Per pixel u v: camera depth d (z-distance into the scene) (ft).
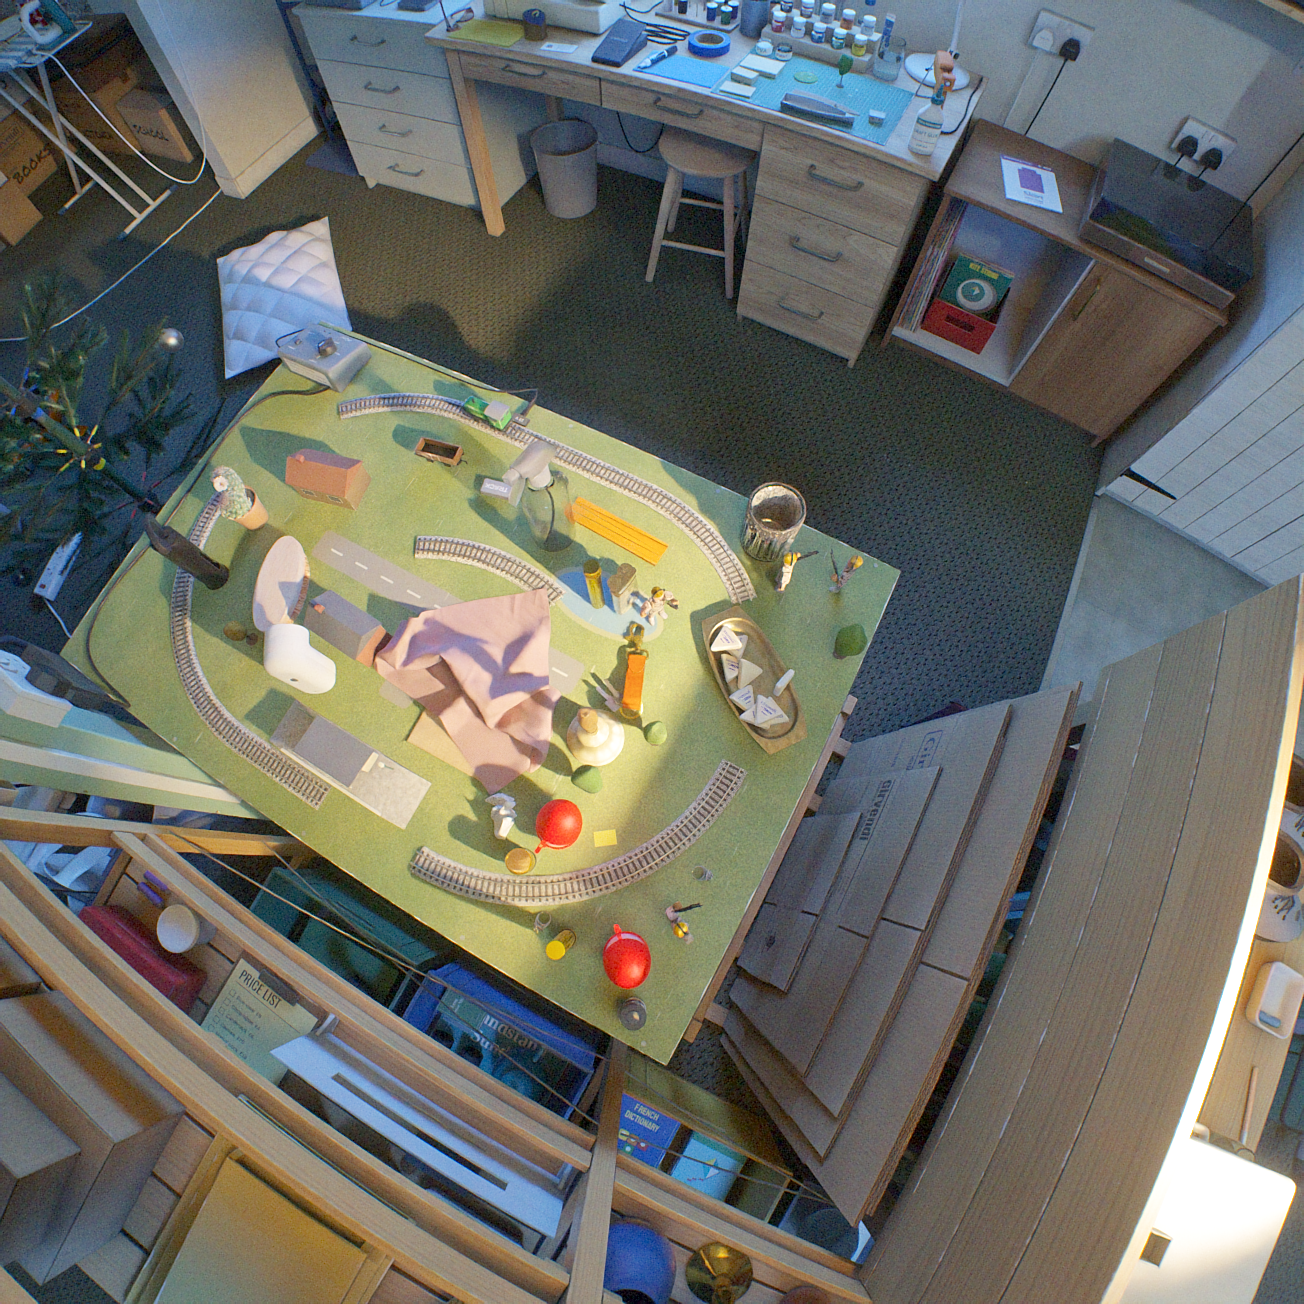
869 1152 2.422
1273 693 1.823
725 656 3.067
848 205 4.869
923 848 3.352
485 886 2.784
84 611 5.801
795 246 5.352
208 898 2.711
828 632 3.142
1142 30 3.795
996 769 3.181
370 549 3.310
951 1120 2.361
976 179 4.718
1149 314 4.663
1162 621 5.635
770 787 2.918
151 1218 1.537
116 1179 1.405
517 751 2.944
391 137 6.592
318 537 3.338
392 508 3.383
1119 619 5.644
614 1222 2.284
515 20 4.946
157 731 3.018
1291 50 3.283
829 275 5.588
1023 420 6.348
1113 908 2.147
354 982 4.293
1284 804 2.198
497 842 2.855
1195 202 4.693
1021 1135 1.940
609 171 7.604
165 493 6.201
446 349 6.677
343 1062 2.469
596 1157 2.375
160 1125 1.534
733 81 4.518
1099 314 4.931
